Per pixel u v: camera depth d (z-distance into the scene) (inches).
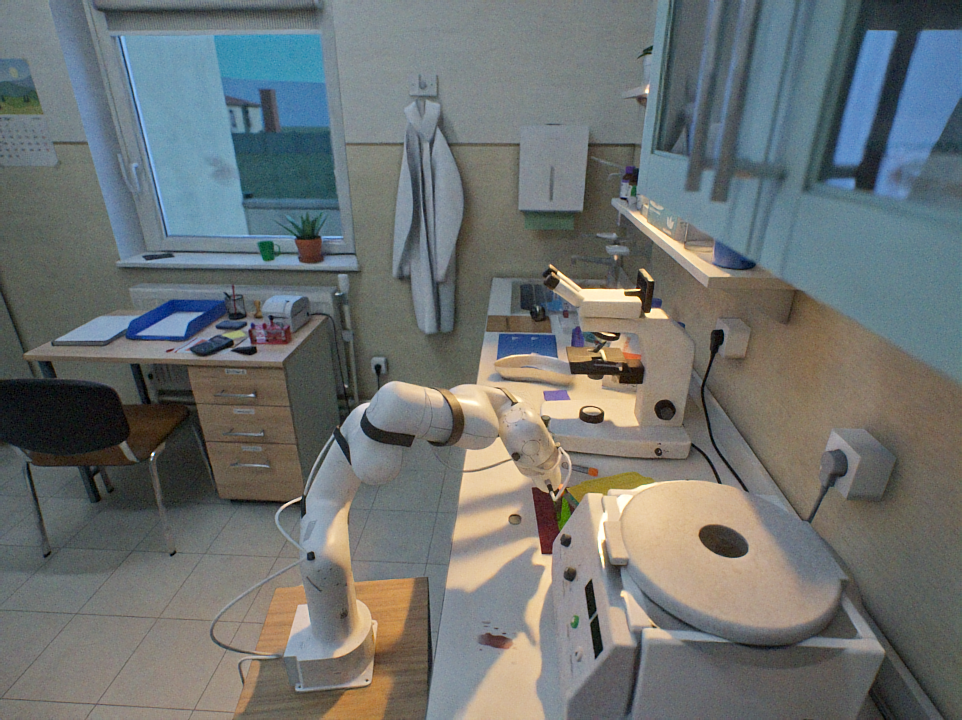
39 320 110.44
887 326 9.67
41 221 101.76
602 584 25.61
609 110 88.52
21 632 70.77
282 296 92.51
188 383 108.47
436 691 27.69
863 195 10.65
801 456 36.71
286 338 85.60
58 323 110.47
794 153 13.03
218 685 64.17
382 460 30.80
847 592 24.66
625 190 66.73
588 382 60.49
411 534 87.65
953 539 24.05
